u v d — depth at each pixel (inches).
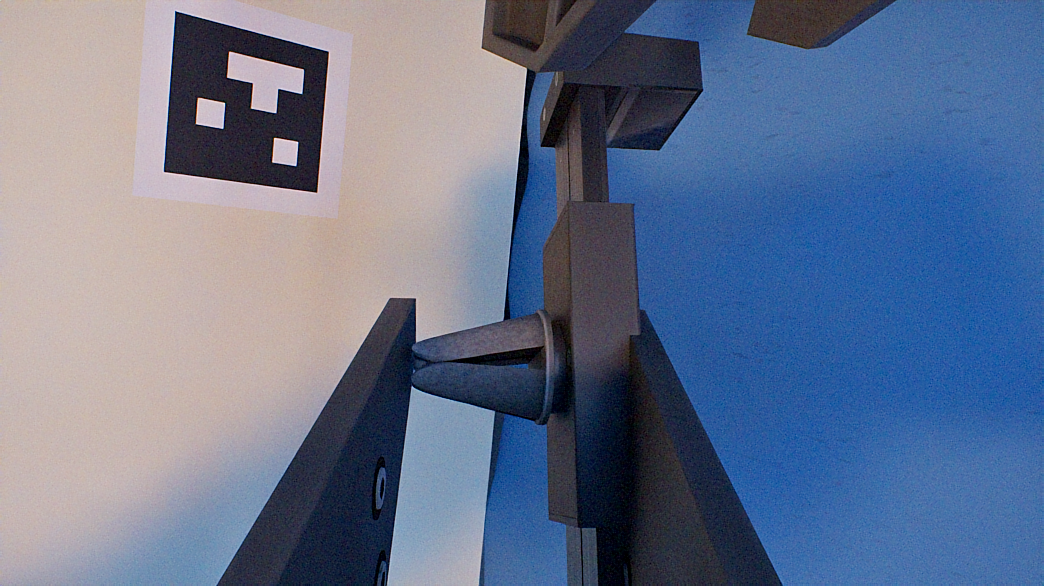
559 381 4.46
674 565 2.97
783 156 12.21
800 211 11.79
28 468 12.05
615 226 4.57
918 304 10.14
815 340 11.34
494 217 17.35
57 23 11.68
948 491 9.92
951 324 9.78
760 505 12.29
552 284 5.02
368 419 3.42
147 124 12.61
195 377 13.53
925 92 10.30
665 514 3.18
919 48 10.35
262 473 14.50
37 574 12.29
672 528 3.03
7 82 11.36
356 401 3.34
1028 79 9.29
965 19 9.91
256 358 14.20
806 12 3.97
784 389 11.91
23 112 11.52
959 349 9.69
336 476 2.83
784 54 12.11
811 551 11.48
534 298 17.01
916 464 10.26
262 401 14.36
